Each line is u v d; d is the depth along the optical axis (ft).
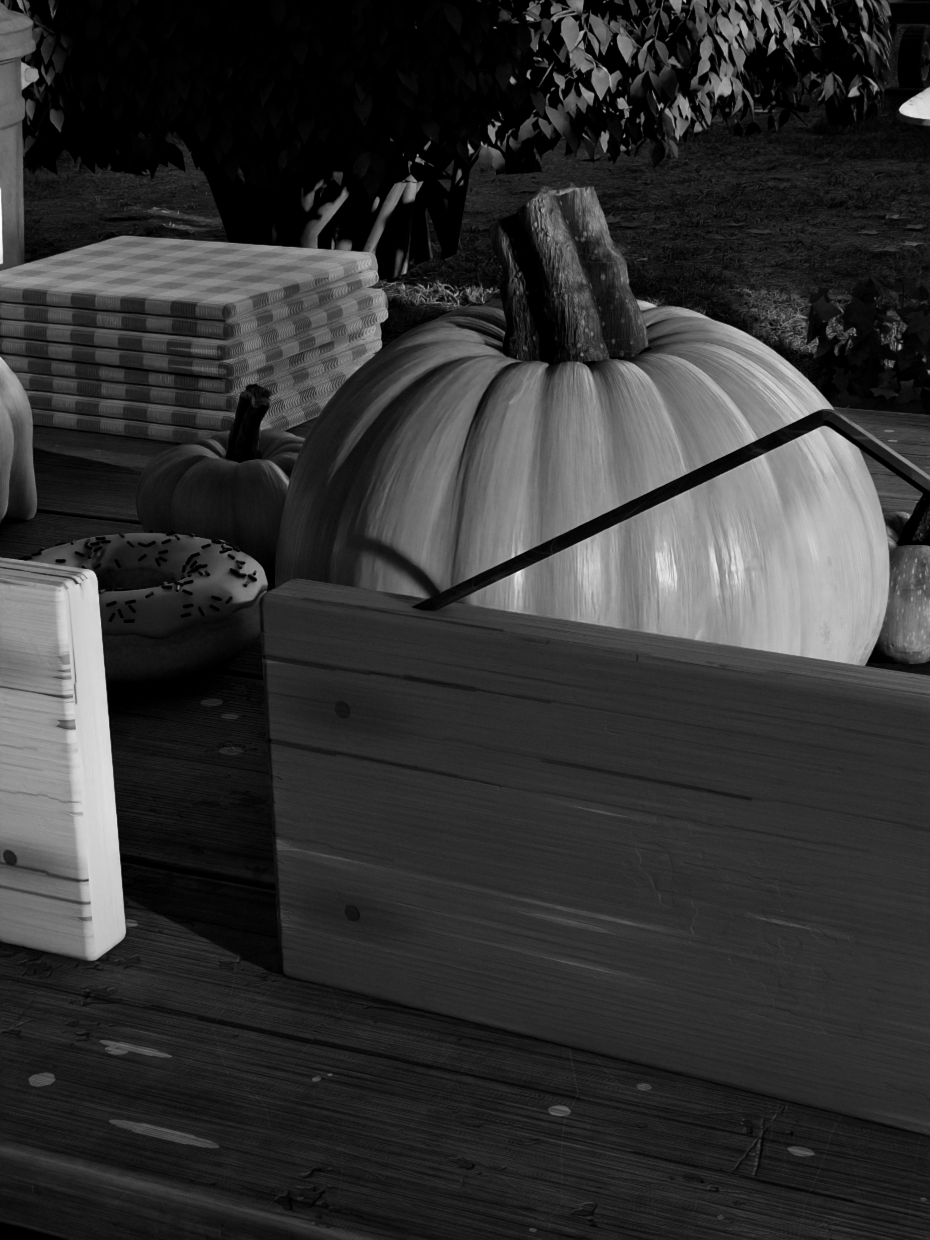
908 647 2.730
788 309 16.650
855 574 2.315
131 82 13.439
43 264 4.135
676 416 2.243
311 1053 1.971
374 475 2.226
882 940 1.784
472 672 1.894
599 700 1.843
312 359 4.017
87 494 3.597
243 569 2.874
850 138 24.537
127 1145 1.843
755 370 2.327
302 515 2.300
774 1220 1.723
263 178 13.473
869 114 16.231
